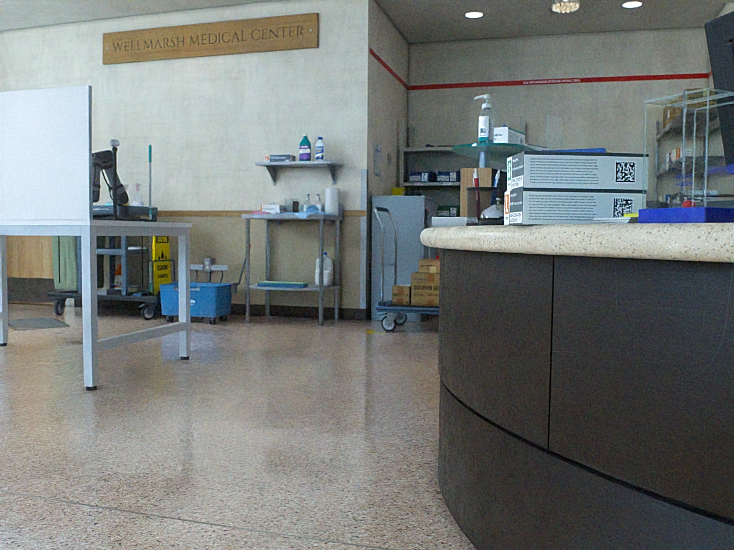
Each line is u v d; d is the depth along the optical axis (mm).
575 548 1226
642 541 1092
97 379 3151
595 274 1167
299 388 3234
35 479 1980
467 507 1635
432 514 1777
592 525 1188
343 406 2902
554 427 1268
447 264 1814
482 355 1529
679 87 6515
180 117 6230
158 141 6306
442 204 7214
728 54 1284
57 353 4075
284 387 3251
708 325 984
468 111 7087
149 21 6269
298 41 5854
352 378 3472
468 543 1607
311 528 1684
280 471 2093
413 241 5769
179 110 6229
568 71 6791
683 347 1019
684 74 6495
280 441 2399
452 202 7184
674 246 964
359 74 5744
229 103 6087
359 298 5847
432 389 3238
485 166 2524
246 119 6050
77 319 5691
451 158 7162
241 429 2541
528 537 1356
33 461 2138
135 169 6389
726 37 1309
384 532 1665
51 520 1697
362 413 2791
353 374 3572
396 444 2378
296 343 4571
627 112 6659
